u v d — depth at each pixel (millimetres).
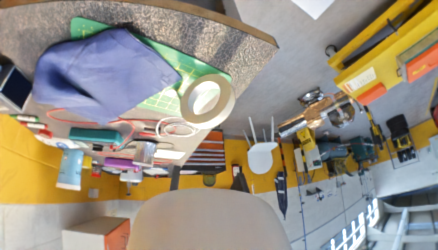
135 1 122
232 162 2757
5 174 186
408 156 3899
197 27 163
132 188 1886
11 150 225
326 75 1475
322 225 3072
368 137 4620
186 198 53
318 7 202
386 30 783
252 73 252
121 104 283
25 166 294
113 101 267
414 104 2139
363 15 731
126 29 135
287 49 1165
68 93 174
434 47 333
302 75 1488
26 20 66
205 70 234
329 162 3458
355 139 4343
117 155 667
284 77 1519
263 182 2863
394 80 842
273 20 908
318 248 2749
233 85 280
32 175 330
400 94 1773
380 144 1481
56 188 496
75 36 123
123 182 1859
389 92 1739
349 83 934
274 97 1876
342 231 3557
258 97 1857
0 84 79
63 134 381
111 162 686
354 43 824
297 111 2274
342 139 4336
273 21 915
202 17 151
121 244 826
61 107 250
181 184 2227
